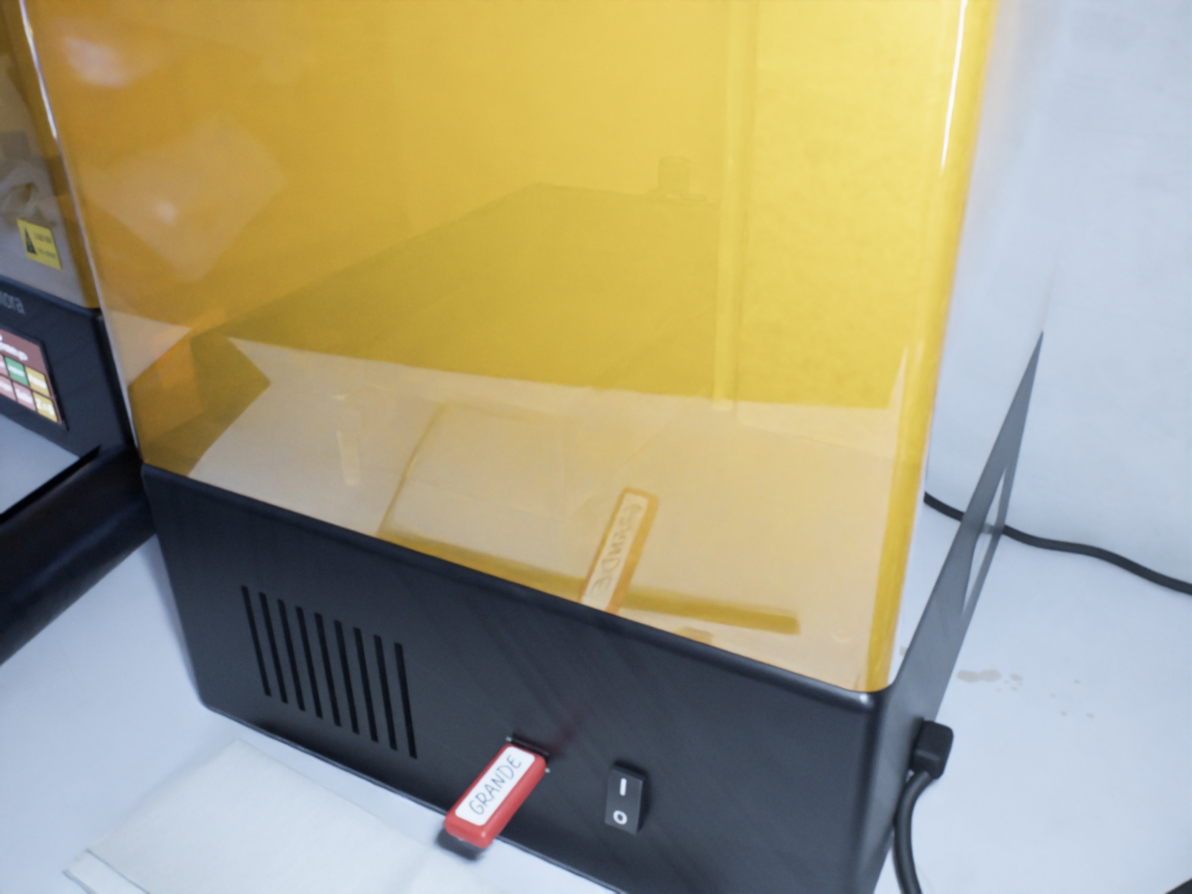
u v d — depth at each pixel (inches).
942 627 14.35
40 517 19.93
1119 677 18.44
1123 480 21.31
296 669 15.81
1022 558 21.66
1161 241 19.14
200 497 14.89
